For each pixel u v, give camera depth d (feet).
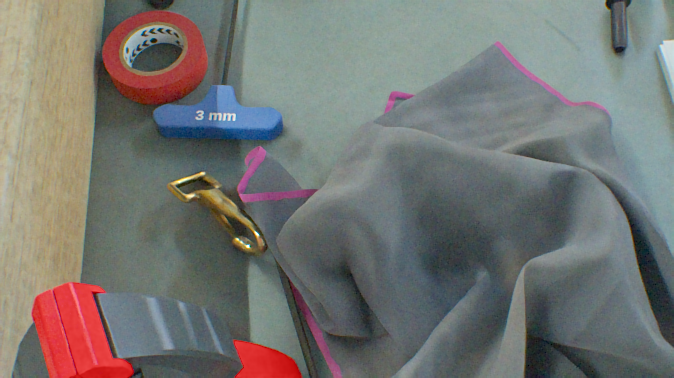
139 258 1.286
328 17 1.583
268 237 1.218
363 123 1.438
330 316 1.167
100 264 1.280
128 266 1.278
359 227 1.154
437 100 1.433
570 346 1.191
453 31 1.563
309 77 1.497
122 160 1.392
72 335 0.619
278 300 1.246
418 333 1.164
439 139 1.208
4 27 1.136
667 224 1.324
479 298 1.193
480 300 1.193
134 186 1.362
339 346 1.201
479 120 1.423
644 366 1.117
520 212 1.235
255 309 1.238
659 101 1.468
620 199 1.239
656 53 1.533
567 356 1.189
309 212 1.161
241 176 1.374
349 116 1.447
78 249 1.261
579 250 1.106
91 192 1.355
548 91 1.468
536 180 1.213
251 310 1.237
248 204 1.212
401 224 1.202
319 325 1.219
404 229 1.207
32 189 1.080
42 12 1.195
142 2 1.604
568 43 1.546
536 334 1.195
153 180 1.369
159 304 0.727
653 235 1.223
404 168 1.215
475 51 1.535
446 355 1.127
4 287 0.954
